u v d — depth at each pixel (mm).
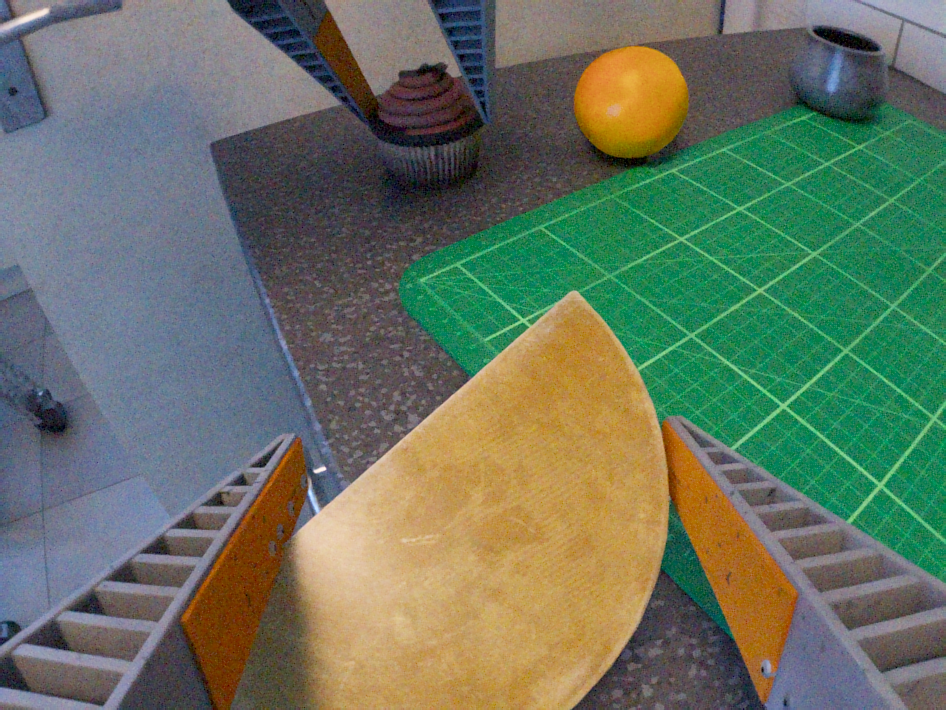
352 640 130
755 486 118
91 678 74
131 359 677
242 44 529
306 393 262
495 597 133
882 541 192
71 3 390
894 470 212
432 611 132
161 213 594
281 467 142
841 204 341
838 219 329
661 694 169
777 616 89
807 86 420
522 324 280
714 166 372
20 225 528
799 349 260
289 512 144
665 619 187
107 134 521
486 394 153
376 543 138
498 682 127
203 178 593
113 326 642
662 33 709
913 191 353
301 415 844
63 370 1615
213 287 672
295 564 136
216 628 97
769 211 336
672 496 150
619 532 140
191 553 111
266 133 441
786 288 289
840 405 237
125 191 563
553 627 131
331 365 273
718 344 265
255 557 120
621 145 358
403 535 139
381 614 132
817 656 77
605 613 133
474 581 135
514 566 136
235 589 108
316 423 251
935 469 210
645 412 152
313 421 253
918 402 234
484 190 365
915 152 392
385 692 126
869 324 269
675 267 303
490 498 142
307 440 877
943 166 378
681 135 408
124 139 532
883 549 89
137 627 83
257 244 341
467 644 130
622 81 338
